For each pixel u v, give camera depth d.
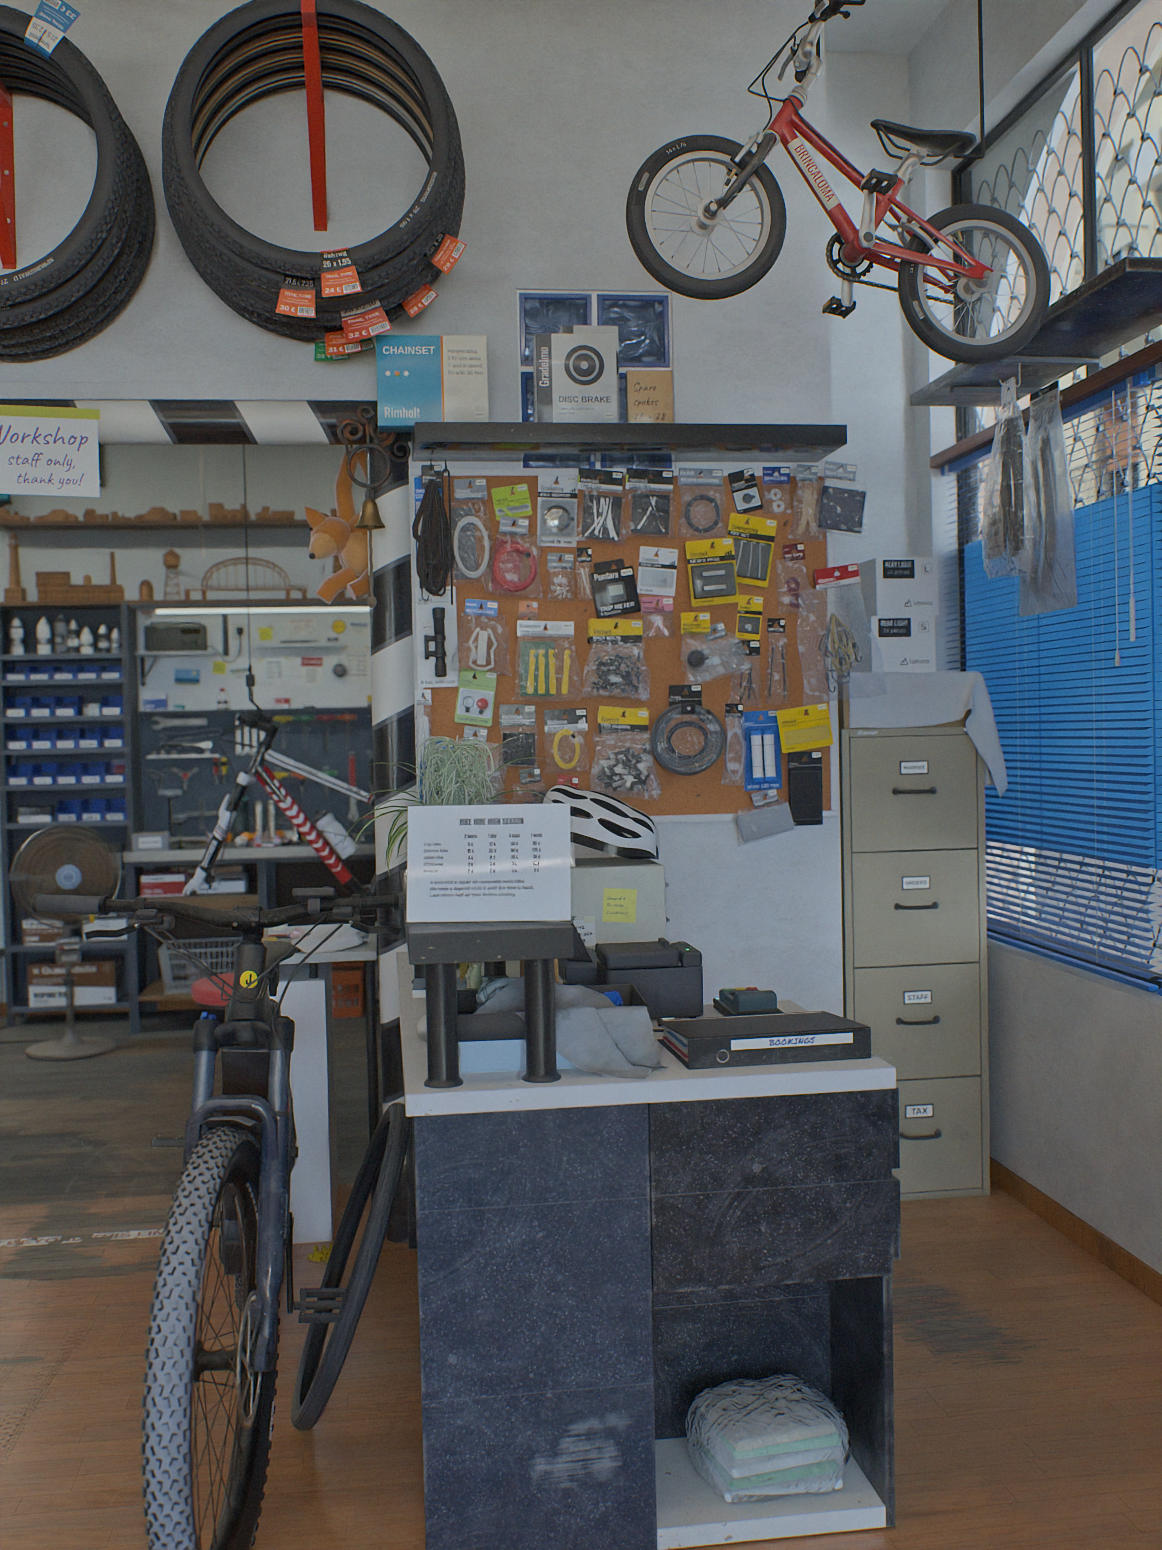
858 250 2.979
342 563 3.990
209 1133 2.287
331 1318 2.889
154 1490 1.917
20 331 3.483
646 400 3.718
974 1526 2.395
